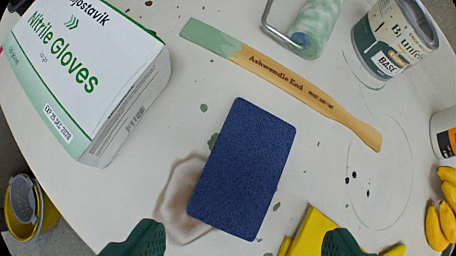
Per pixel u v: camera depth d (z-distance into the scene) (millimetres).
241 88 250
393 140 278
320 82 272
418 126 300
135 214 201
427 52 197
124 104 168
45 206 733
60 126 143
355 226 237
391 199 256
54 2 165
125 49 168
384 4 217
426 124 308
